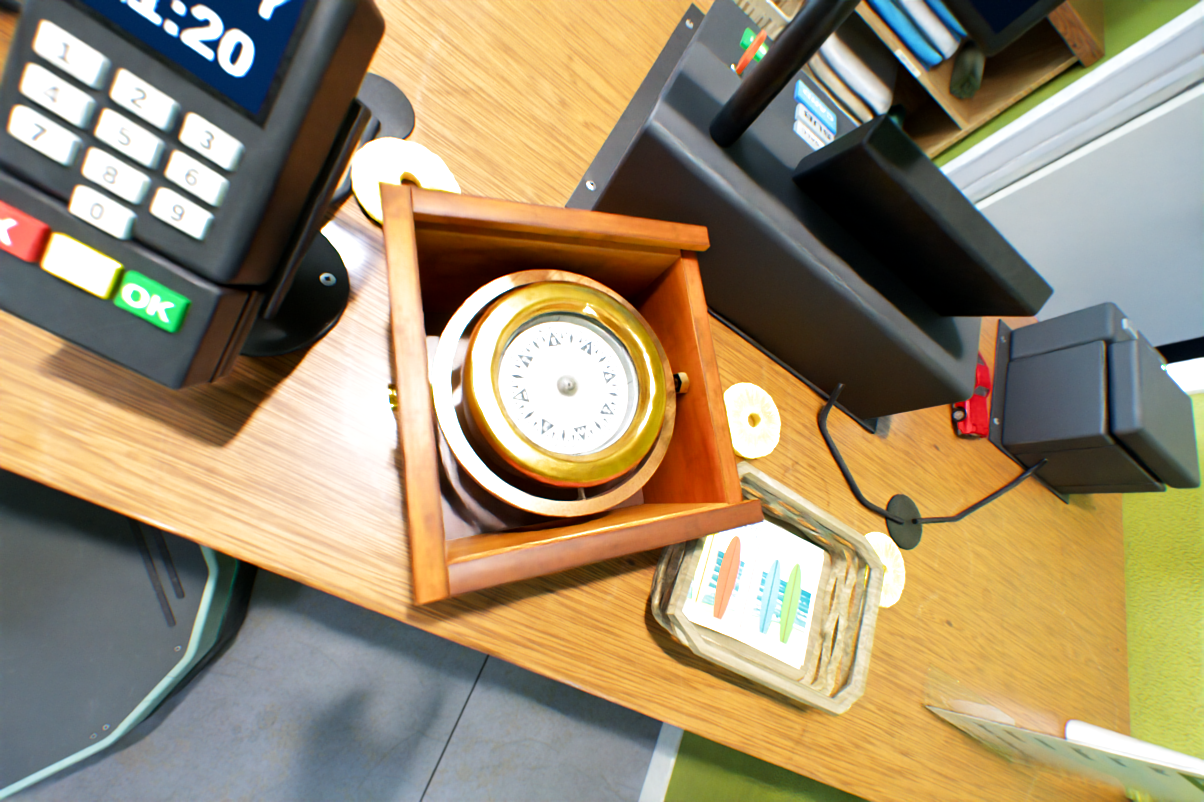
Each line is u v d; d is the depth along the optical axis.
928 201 0.272
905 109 1.767
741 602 0.349
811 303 0.351
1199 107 1.066
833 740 0.373
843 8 0.217
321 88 0.160
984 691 0.466
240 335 0.200
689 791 1.089
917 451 0.497
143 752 0.835
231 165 0.157
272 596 0.957
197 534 0.231
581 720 1.173
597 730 1.185
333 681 0.973
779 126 0.332
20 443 0.210
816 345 0.390
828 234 0.331
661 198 0.321
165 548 0.708
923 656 0.438
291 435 0.256
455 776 1.033
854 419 0.459
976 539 0.511
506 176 0.347
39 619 0.639
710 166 0.292
